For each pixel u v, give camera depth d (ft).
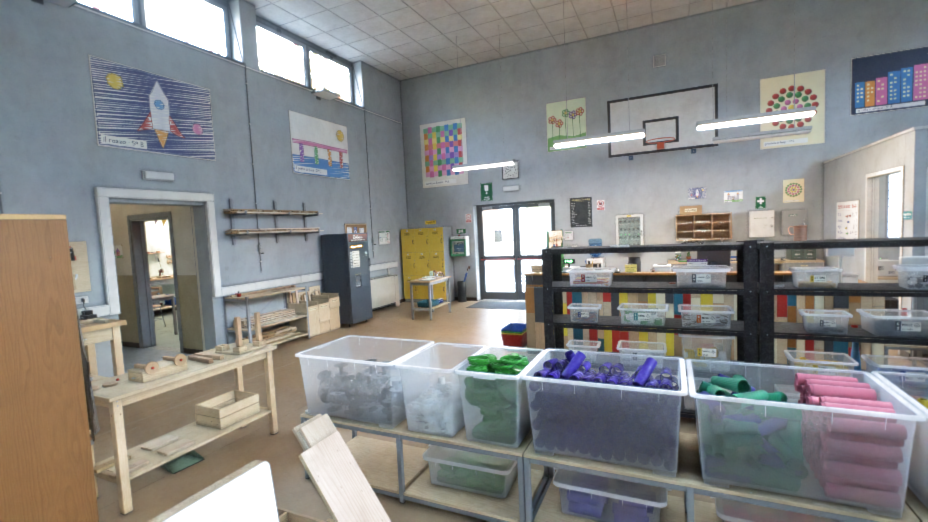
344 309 26.667
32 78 15.050
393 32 27.060
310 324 24.403
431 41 28.606
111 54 17.197
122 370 15.335
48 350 6.300
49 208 15.412
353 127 30.319
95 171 16.662
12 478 5.938
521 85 31.472
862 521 5.809
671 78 27.455
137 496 9.718
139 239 23.690
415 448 10.766
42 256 6.255
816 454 6.498
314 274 26.554
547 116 30.848
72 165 16.023
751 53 25.622
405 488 9.527
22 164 14.786
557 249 12.744
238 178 22.180
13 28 14.632
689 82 27.062
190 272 21.609
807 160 24.931
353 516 4.742
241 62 22.365
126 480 9.081
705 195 27.186
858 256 20.283
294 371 18.333
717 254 16.675
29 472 6.095
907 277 9.913
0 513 5.827
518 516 8.040
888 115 23.328
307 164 26.382
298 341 23.660
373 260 32.138
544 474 9.403
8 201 14.460
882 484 5.810
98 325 14.545
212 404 12.039
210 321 21.022
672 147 25.937
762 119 18.193
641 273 16.831
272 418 12.413
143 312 23.817
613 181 29.388
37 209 15.119
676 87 27.380
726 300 15.911
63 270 6.469
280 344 23.179
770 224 25.503
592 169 29.891
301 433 4.992
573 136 30.214
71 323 6.545
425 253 34.185
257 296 21.148
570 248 12.790
